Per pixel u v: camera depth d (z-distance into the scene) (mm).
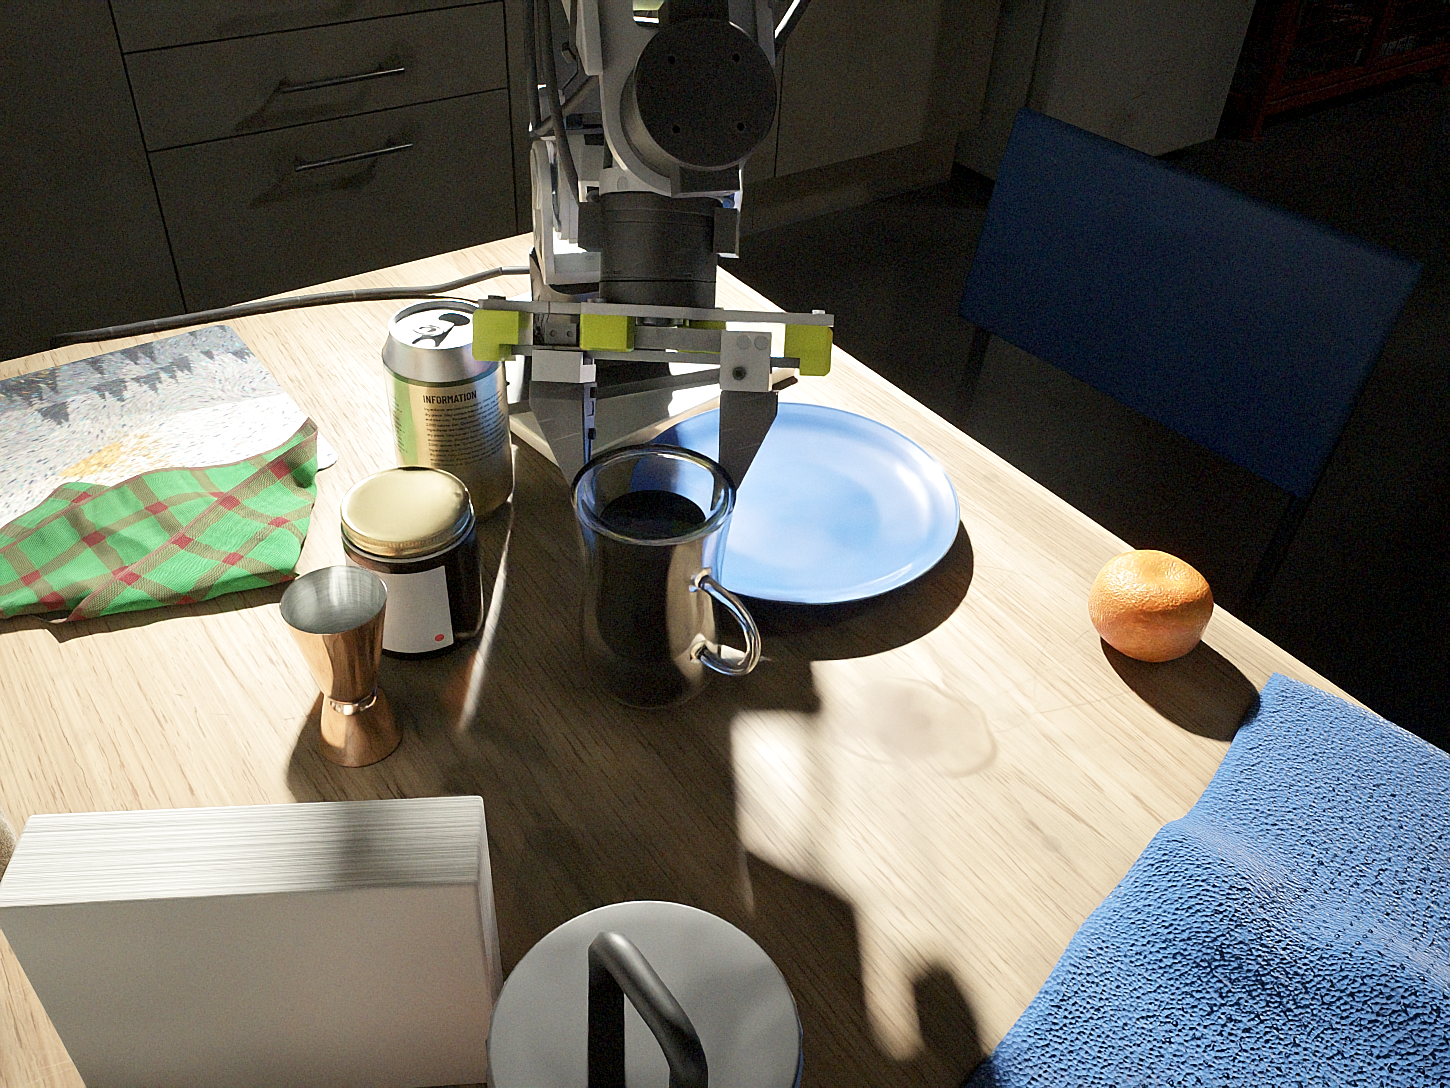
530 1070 258
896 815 581
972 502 776
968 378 1342
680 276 552
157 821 407
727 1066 261
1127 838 577
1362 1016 501
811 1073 481
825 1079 479
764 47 521
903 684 649
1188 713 642
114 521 700
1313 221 1004
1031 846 571
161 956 402
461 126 2149
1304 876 559
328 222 2100
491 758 596
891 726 624
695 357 577
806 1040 491
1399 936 532
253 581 673
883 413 851
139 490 718
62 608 654
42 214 1831
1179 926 522
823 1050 489
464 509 617
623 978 256
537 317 859
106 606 652
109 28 1753
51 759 583
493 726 612
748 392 573
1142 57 2883
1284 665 674
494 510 730
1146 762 614
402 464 708
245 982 415
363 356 877
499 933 522
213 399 823
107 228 1896
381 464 778
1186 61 2990
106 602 653
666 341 567
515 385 817
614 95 514
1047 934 535
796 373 887
